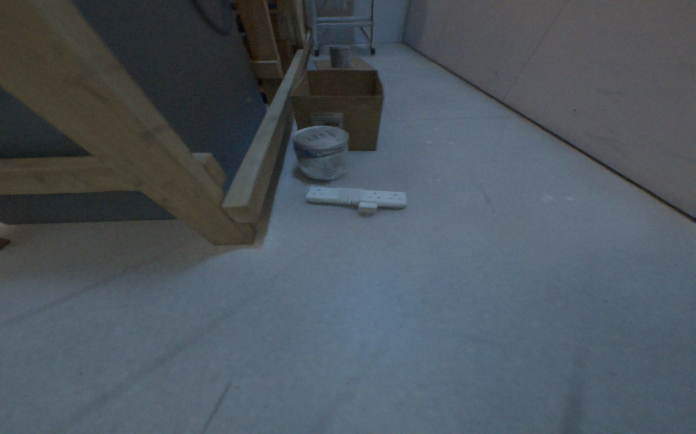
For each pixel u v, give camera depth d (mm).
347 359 362
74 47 181
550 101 898
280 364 359
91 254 522
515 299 427
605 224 558
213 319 411
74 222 596
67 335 397
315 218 592
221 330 398
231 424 310
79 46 185
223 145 612
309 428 306
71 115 228
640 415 308
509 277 460
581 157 781
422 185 685
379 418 311
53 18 168
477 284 451
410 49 2322
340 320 406
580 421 305
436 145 861
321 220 587
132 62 343
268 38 839
